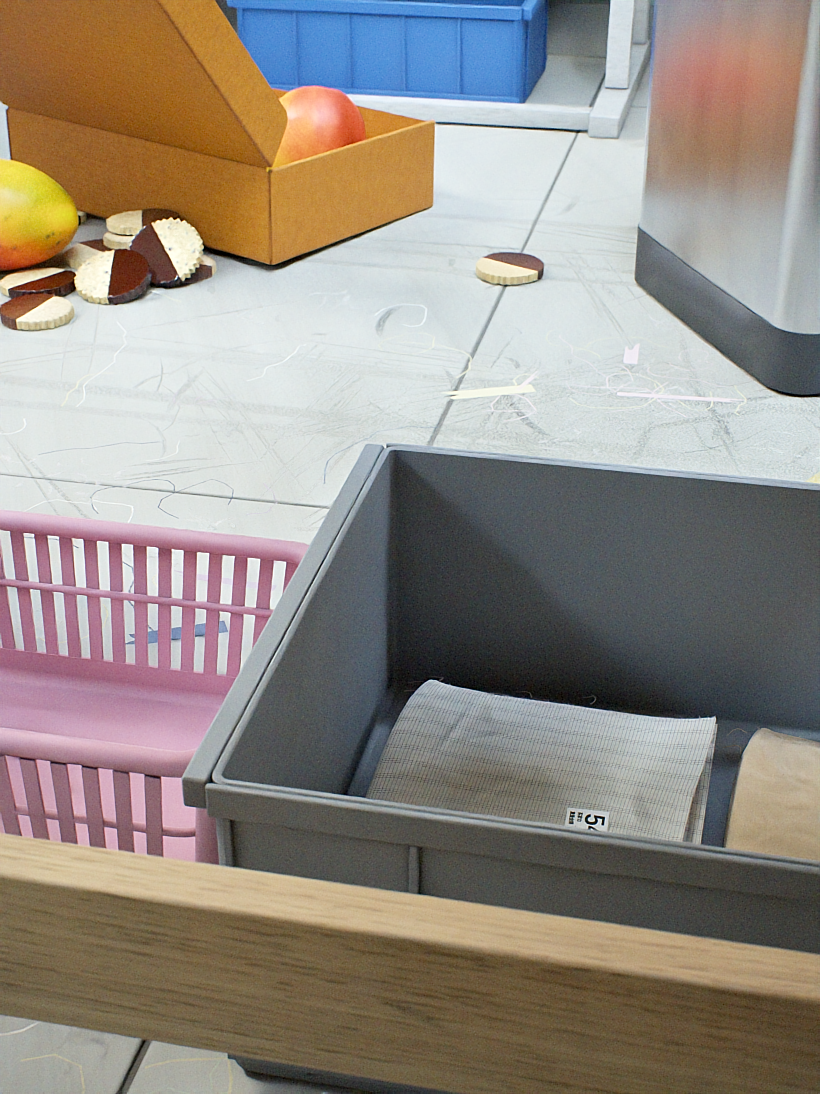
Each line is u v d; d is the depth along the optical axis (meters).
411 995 0.548
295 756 0.797
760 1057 0.528
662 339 1.520
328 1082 0.745
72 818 0.805
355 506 0.879
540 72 2.363
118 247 1.667
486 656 0.997
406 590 0.986
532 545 0.952
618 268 1.684
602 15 2.458
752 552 0.923
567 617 0.971
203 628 1.084
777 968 0.523
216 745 0.693
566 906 0.663
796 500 0.902
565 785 0.878
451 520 0.956
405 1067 0.566
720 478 0.906
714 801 0.920
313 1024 0.565
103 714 0.997
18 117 1.824
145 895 0.554
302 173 1.660
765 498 0.905
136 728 0.984
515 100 2.195
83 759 0.777
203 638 1.077
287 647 0.761
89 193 1.798
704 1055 0.532
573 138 2.107
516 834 0.645
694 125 1.469
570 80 2.371
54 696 1.014
